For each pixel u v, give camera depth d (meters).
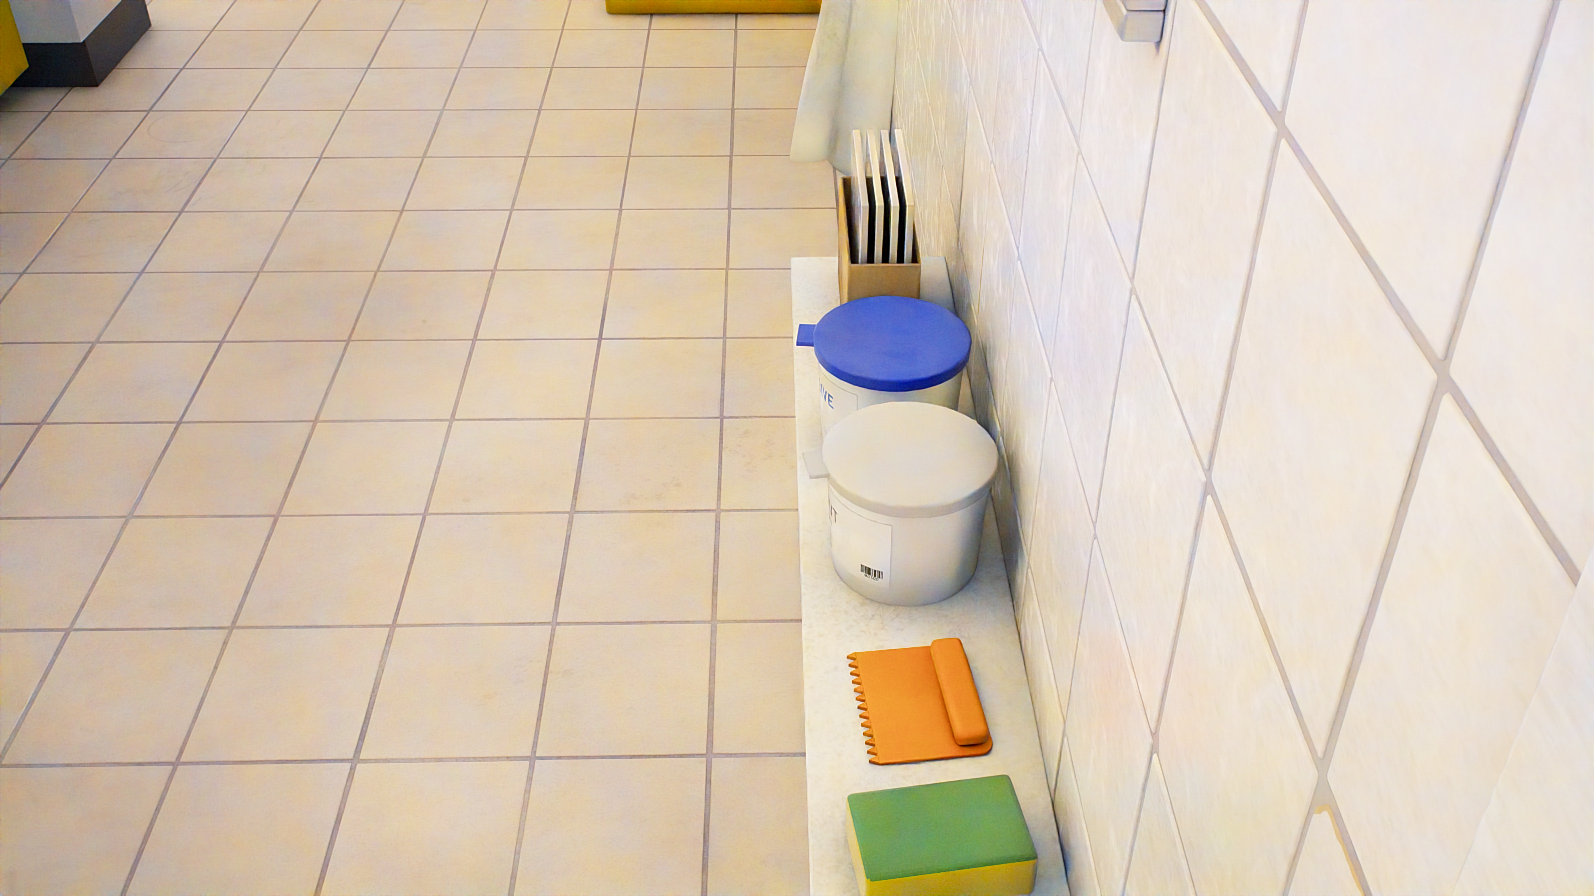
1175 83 0.634
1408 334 0.407
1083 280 0.824
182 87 3.019
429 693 1.690
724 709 1.674
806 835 1.535
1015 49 1.045
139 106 2.944
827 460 1.048
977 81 1.238
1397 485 0.413
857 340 1.171
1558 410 0.328
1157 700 0.674
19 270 2.433
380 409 2.131
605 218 2.591
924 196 1.672
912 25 1.799
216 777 1.590
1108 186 0.760
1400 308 0.413
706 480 2.005
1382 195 0.421
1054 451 0.915
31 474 2.004
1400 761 0.412
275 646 1.747
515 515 1.943
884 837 0.865
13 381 2.179
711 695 1.692
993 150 1.152
